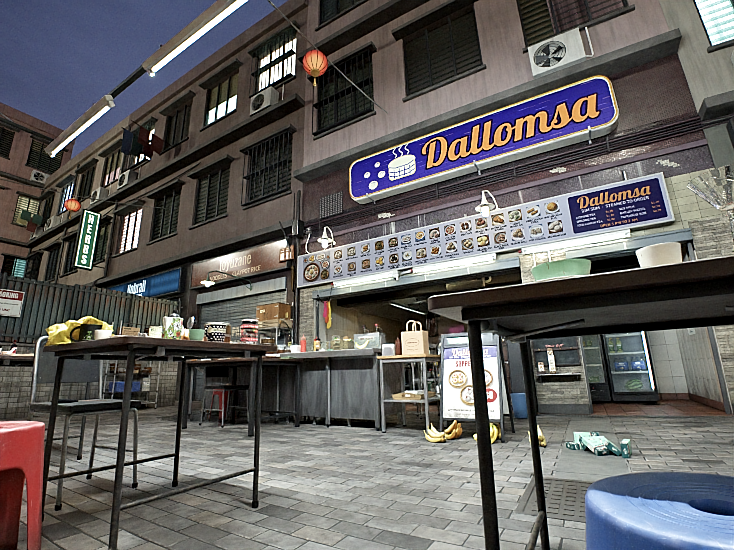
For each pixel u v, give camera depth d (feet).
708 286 1.653
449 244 18.617
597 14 17.919
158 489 6.362
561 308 1.966
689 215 13.992
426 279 19.236
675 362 18.279
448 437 10.468
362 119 24.011
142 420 16.191
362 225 22.199
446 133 19.591
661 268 1.673
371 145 21.867
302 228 24.211
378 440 10.674
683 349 17.561
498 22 20.193
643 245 14.502
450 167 19.063
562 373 15.234
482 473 2.046
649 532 1.105
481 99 18.647
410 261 19.590
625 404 17.178
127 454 9.195
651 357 17.342
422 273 19.381
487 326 2.456
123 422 4.081
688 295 1.687
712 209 13.633
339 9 28.307
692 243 13.851
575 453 8.171
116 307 21.965
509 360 15.456
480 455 2.072
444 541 4.235
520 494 5.714
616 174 15.637
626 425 11.470
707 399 14.868
